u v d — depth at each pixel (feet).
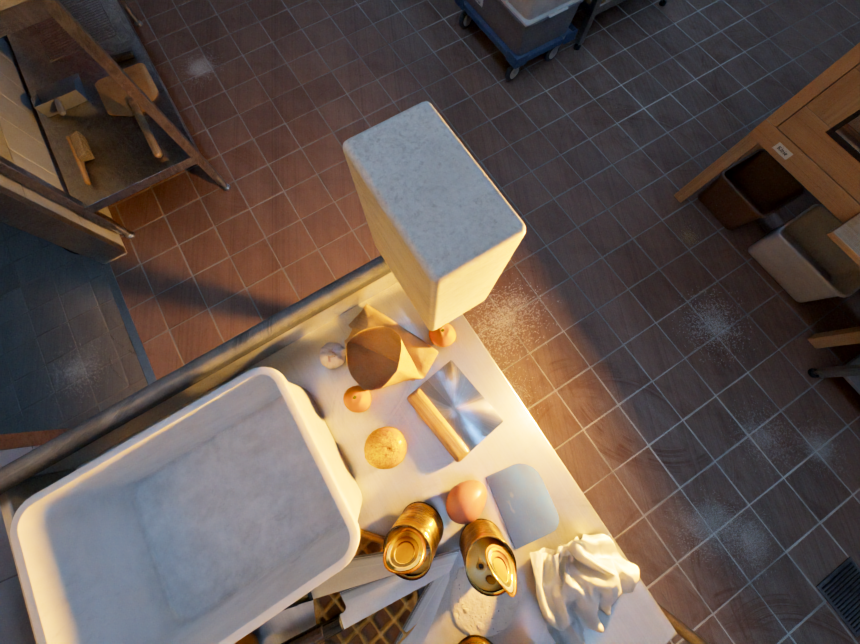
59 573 1.368
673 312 4.942
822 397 4.624
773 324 4.886
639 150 5.669
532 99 5.954
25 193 3.981
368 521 1.768
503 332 4.874
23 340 4.876
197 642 1.350
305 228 5.327
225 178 5.565
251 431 1.878
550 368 4.739
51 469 1.686
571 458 4.433
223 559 1.718
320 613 1.617
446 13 6.497
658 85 6.021
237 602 1.523
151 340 4.866
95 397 4.669
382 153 0.917
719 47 6.248
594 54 6.215
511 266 5.144
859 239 3.537
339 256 5.194
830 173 3.707
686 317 4.920
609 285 5.053
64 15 2.986
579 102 5.932
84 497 1.559
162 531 1.752
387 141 0.927
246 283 5.086
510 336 4.858
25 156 4.327
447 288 0.918
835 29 6.347
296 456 1.843
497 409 1.911
